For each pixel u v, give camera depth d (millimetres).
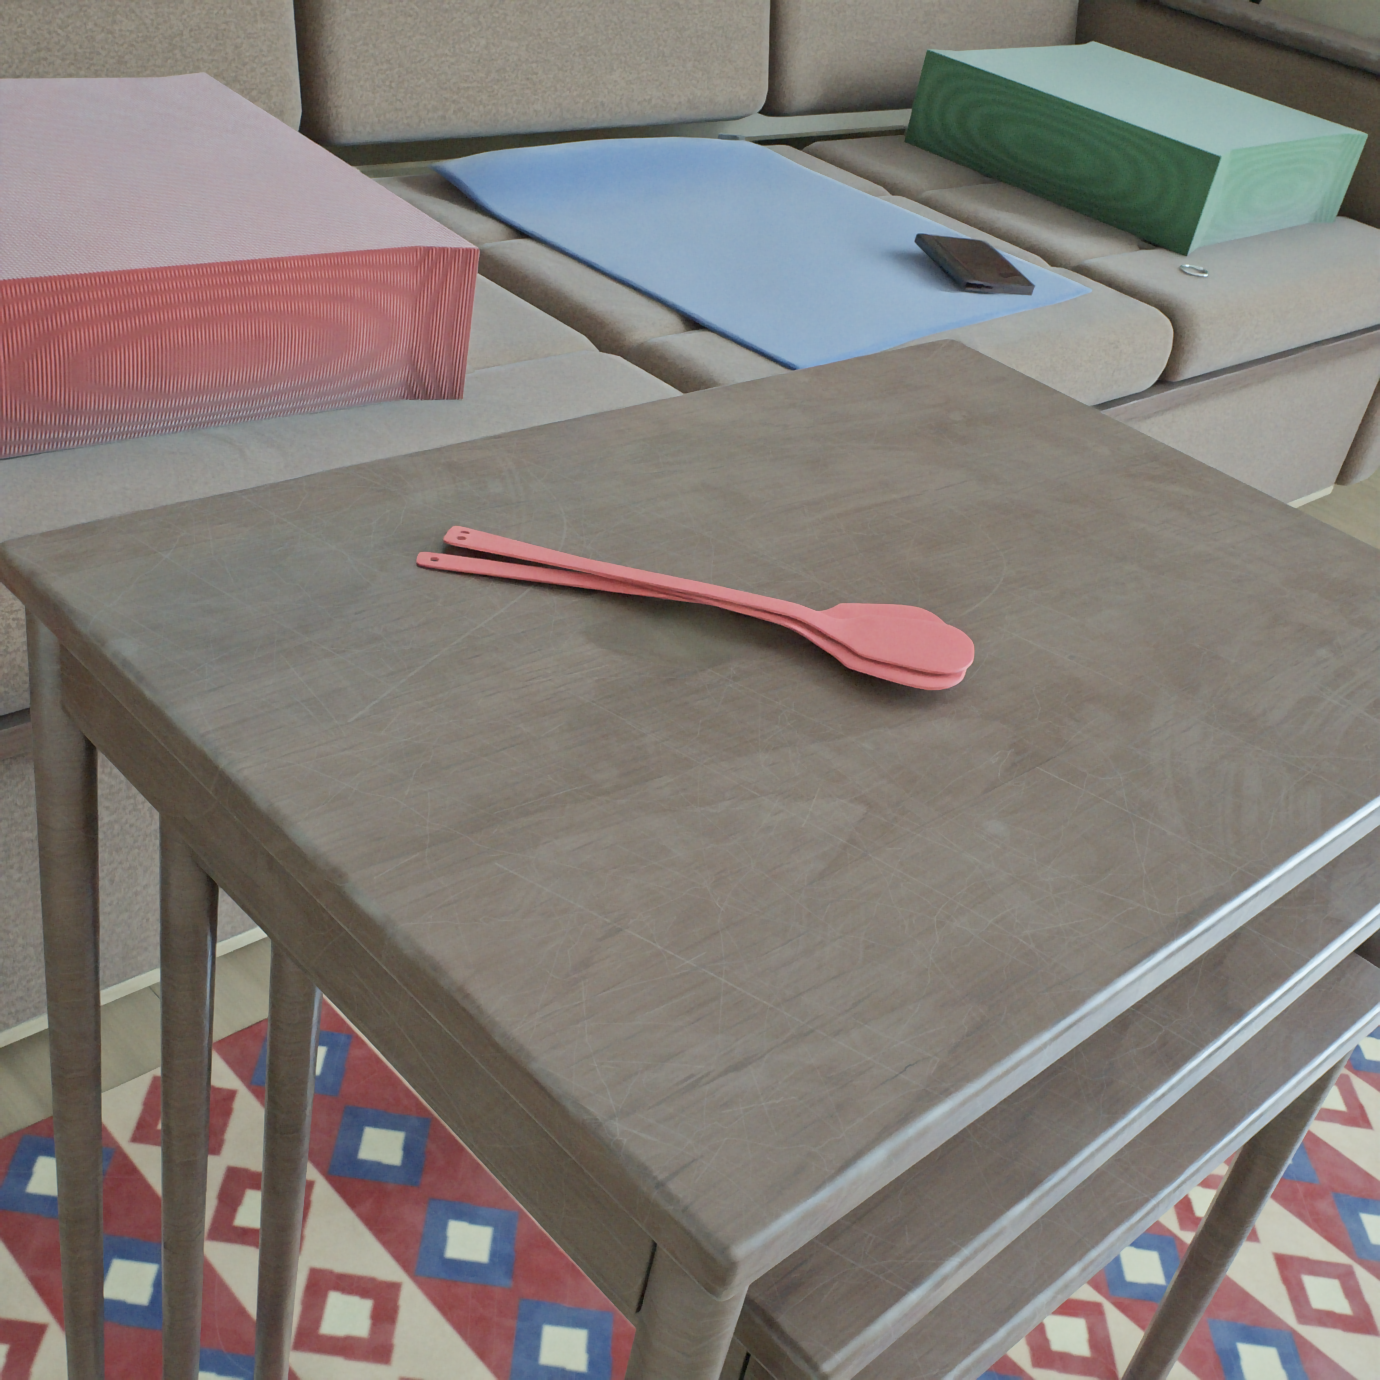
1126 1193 627
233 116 1243
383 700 548
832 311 1441
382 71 1553
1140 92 1954
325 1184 1065
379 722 538
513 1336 997
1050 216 1840
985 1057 457
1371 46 2102
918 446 807
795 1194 405
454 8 1589
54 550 590
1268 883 553
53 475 967
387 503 663
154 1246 1005
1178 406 1777
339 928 498
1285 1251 1161
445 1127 1121
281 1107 784
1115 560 738
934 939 496
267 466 1023
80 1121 736
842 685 608
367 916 465
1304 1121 802
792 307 1432
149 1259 996
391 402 1132
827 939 487
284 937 527
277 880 520
